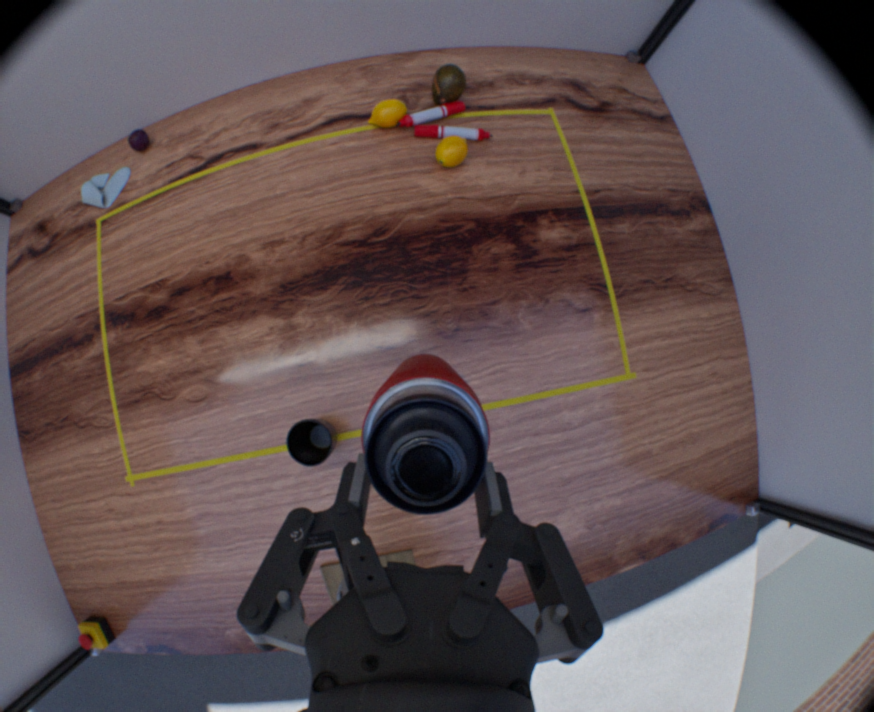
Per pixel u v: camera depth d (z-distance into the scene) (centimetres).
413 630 11.5
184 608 67.3
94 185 59.1
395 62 63.8
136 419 65.3
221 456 66.3
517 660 10.6
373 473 17.6
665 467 69.8
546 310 67.5
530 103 65.4
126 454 65.4
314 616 68.3
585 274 67.4
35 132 44.6
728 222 64.3
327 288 65.8
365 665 10.1
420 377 19.4
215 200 64.0
